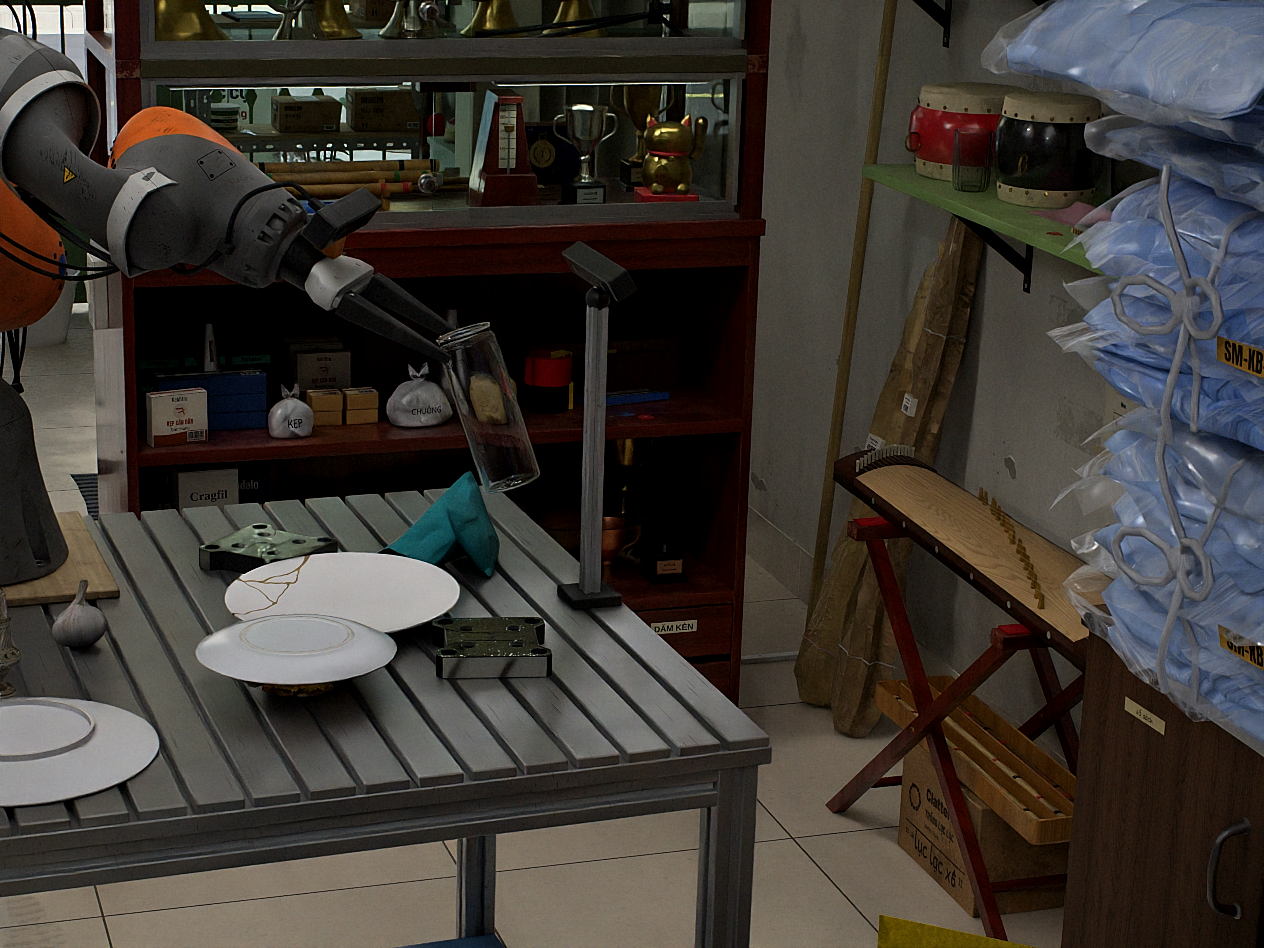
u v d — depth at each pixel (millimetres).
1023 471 4493
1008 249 4400
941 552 4058
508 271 4255
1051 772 4083
